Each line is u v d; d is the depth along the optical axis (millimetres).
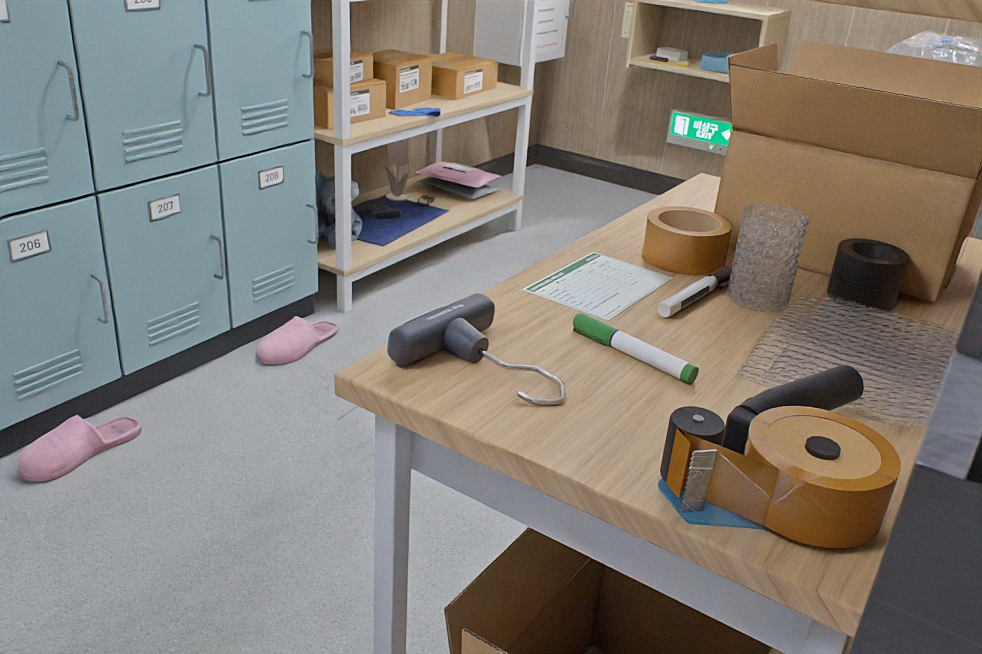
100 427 1899
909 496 315
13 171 1617
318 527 1686
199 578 1547
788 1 3102
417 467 815
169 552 1599
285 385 2133
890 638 339
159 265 1954
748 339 872
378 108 2472
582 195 3576
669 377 794
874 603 338
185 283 2030
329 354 2282
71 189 1723
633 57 3281
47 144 1655
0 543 1591
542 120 3838
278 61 2055
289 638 1441
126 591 1508
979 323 282
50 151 1664
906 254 947
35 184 1659
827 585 567
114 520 1665
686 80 3410
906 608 331
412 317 2502
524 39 2880
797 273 1034
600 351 829
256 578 1556
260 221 2164
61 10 1599
